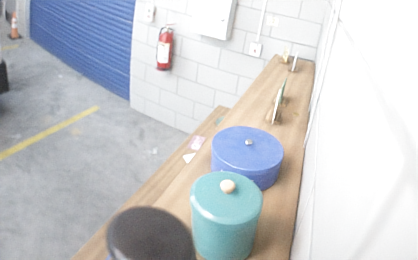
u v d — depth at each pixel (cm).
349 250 10.7
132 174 150.6
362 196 12.7
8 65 177.2
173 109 238.7
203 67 234.0
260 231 33.9
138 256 8.3
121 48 254.1
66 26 261.9
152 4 234.1
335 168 22.3
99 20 257.2
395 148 11.0
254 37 229.2
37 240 45.0
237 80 232.0
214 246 23.9
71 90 216.7
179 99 237.6
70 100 199.2
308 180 39.8
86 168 129.2
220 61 232.4
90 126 179.9
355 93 23.6
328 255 13.6
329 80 50.3
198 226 24.6
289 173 53.4
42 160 105.2
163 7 235.1
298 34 226.2
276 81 113.6
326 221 18.3
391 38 16.5
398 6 16.5
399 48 14.4
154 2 235.7
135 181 144.8
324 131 37.8
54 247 49.4
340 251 11.9
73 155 133.2
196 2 216.3
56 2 263.7
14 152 89.2
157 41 237.0
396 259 6.1
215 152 45.6
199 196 26.5
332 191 20.3
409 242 6.1
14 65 186.2
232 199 27.5
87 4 259.1
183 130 238.9
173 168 92.4
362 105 19.7
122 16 254.3
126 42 254.6
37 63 223.7
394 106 12.6
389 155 11.3
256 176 43.8
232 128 56.5
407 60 12.6
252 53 224.9
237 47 230.7
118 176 140.7
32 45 255.6
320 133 42.1
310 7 224.8
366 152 15.0
